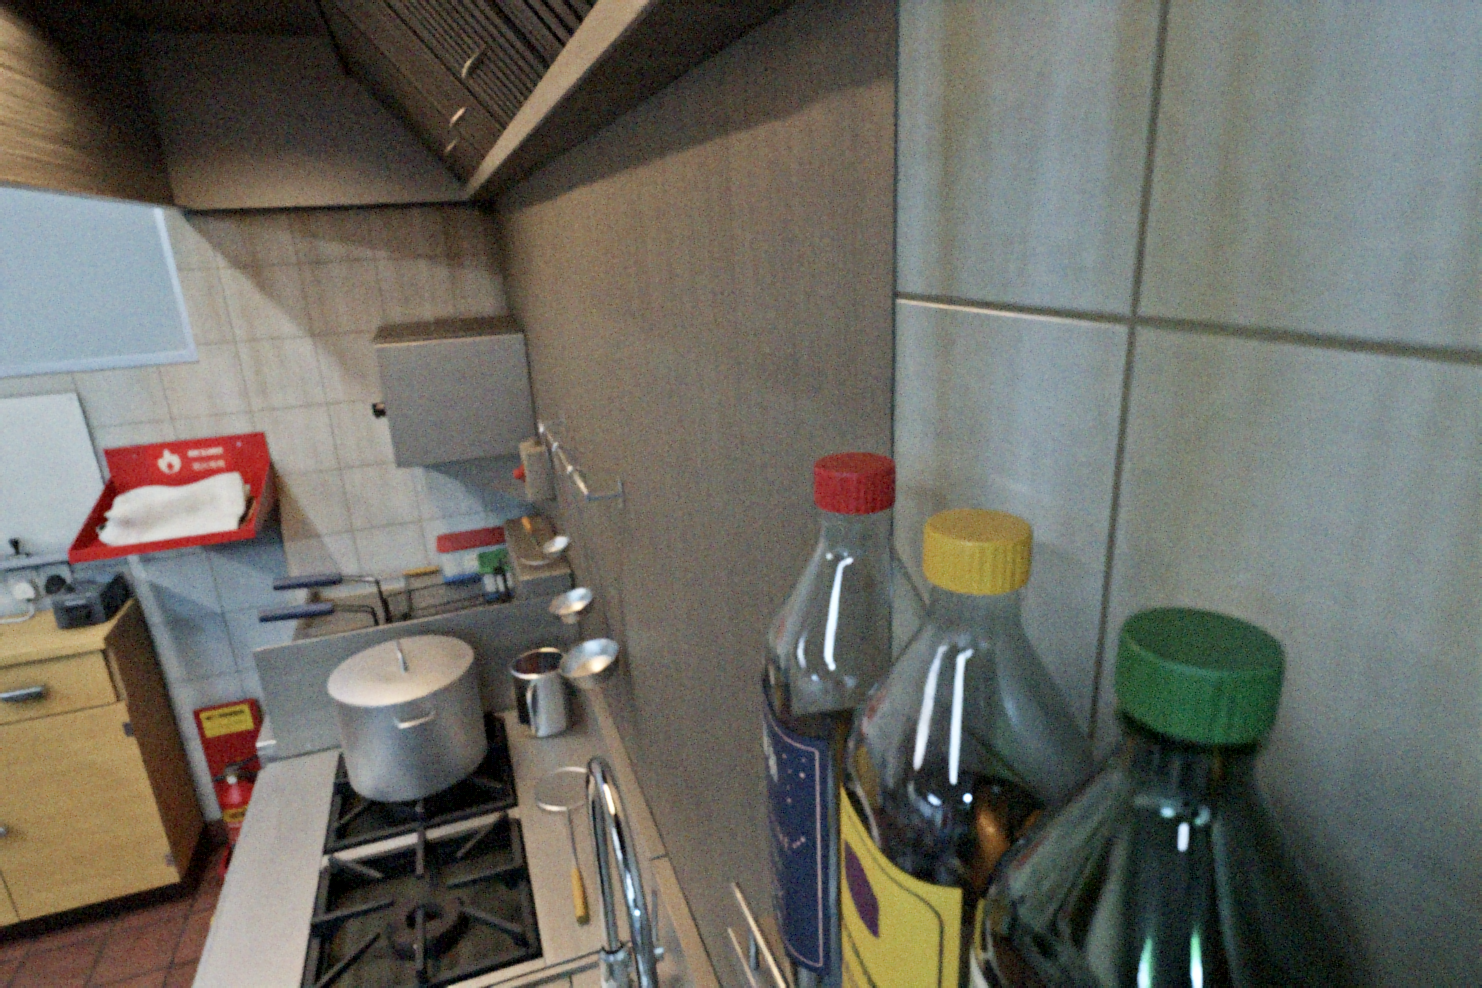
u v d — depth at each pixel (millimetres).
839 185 437
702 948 1083
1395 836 213
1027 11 293
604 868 1122
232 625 2555
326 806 1614
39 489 2279
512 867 1380
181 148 2156
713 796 915
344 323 2428
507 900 1418
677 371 794
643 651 1192
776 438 576
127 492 2356
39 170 1422
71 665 2181
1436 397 190
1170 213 249
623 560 1237
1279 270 220
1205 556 256
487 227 2486
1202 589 259
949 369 370
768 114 509
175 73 2109
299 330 2394
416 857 1485
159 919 2437
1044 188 298
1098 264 279
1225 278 235
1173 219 249
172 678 2539
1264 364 228
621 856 861
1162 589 274
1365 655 214
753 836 784
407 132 2317
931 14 345
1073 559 312
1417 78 184
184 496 2193
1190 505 258
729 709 798
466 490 2680
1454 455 188
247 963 1266
